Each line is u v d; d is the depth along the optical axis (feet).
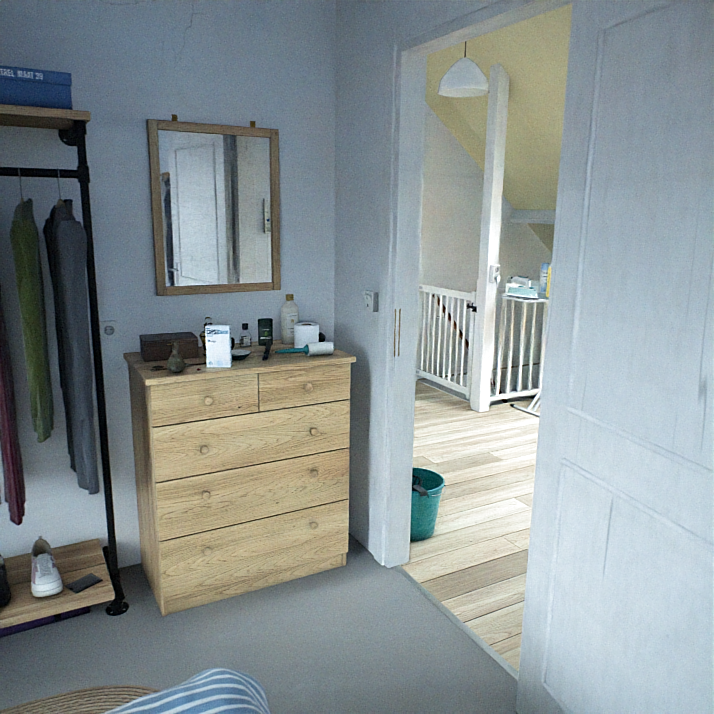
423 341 17.979
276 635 7.418
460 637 7.428
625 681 4.779
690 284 4.004
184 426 7.310
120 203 7.843
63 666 6.866
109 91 7.540
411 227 7.931
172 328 8.457
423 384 18.376
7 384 6.324
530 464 12.604
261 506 8.002
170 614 7.775
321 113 8.858
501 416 15.570
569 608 5.383
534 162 16.637
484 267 15.157
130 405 8.393
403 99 7.524
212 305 8.657
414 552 9.277
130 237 7.977
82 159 6.653
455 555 9.209
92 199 7.683
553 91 13.828
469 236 18.857
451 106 16.689
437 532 9.867
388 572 8.750
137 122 7.753
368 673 6.827
